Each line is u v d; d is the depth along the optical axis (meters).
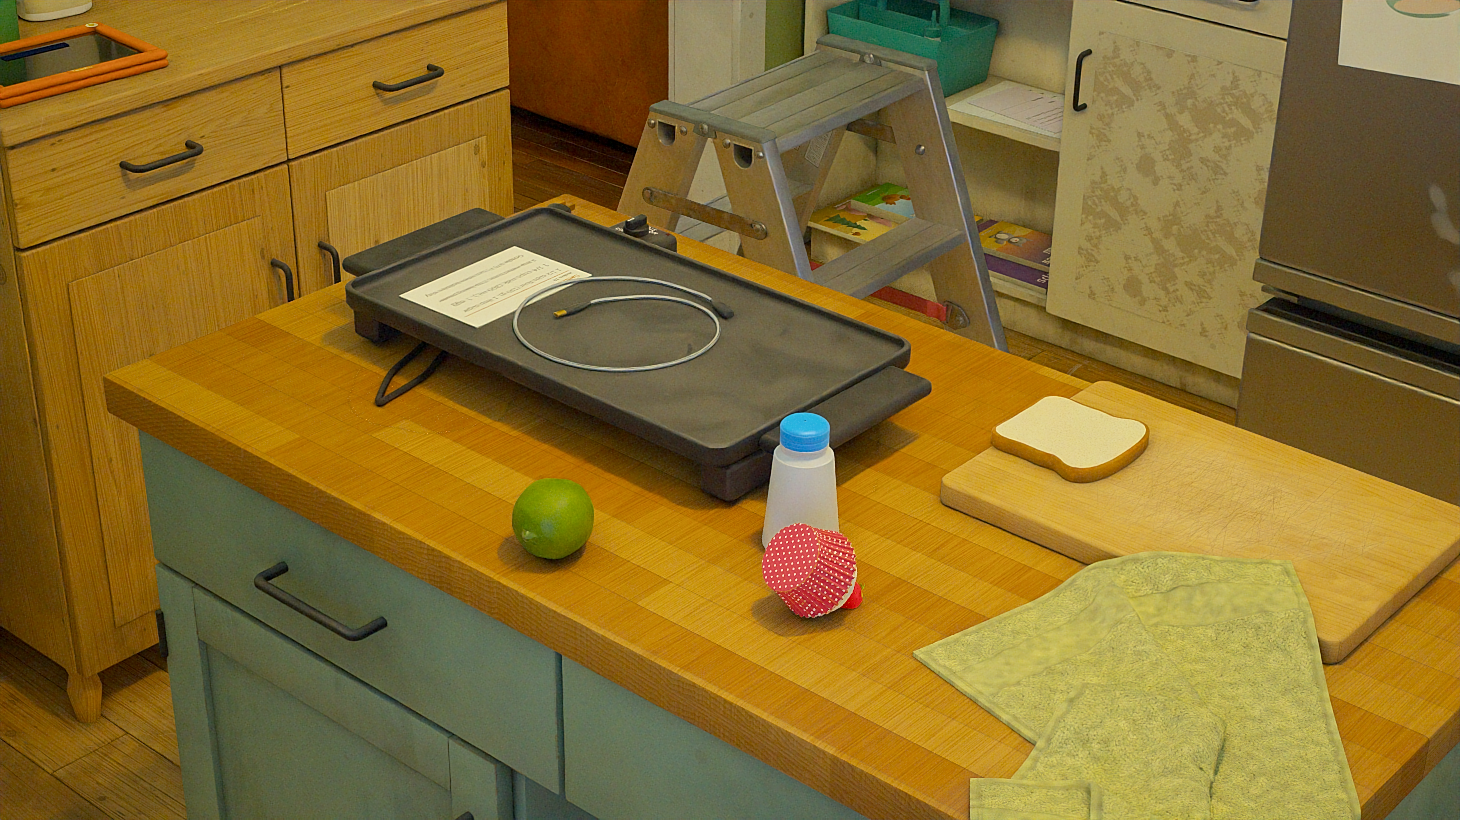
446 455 1.864
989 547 1.741
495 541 1.740
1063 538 1.725
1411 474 3.048
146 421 1.965
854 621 1.644
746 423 1.813
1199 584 1.650
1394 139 2.891
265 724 2.049
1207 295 3.840
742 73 4.226
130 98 2.707
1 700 3.098
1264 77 3.618
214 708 2.105
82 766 2.965
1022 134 4.014
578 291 2.039
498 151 3.252
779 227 2.986
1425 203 2.893
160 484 2.008
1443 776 1.649
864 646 1.615
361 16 2.981
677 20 4.277
